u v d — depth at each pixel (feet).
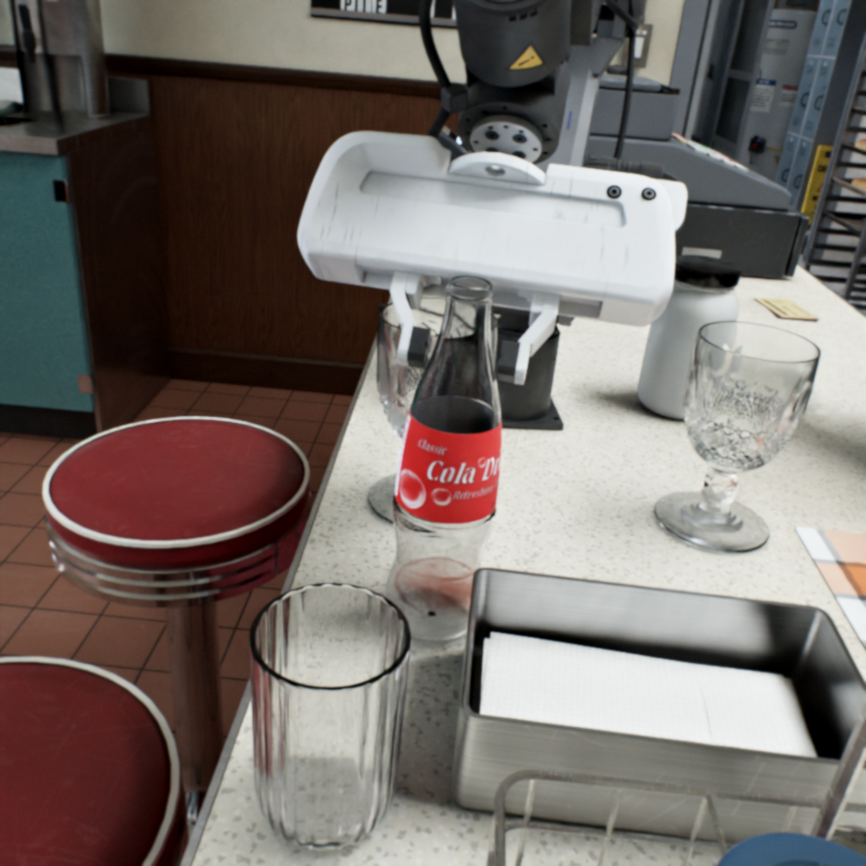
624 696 1.407
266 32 8.166
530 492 2.134
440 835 1.215
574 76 2.405
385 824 1.225
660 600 1.478
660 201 1.417
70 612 6.027
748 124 24.040
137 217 8.402
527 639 1.520
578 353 3.087
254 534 3.410
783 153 22.471
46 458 7.980
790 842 0.491
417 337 1.414
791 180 21.719
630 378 2.900
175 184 8.886
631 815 1.222
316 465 8.250
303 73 8.261
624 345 3.206
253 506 3.480
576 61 2.407
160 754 2.326
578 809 1.227
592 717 1.359
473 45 1.371
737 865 0.475
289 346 9.636
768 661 1.514
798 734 1.357
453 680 1.503
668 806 1.206
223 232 9.086
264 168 8.752
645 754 1.166
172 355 9.734
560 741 1.171
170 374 9.807
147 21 8.191
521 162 1.417
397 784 1.290
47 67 8.009
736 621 1.482
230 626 6.020
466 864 1.176
